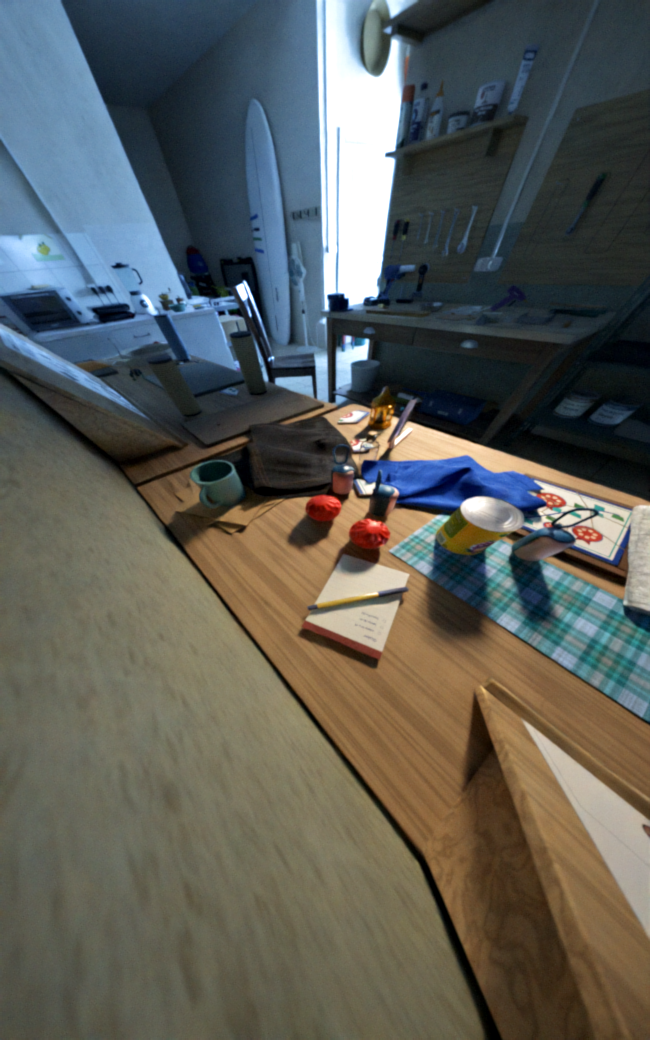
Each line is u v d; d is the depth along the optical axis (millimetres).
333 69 2069
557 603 331
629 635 301
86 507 236
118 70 2593
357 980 87
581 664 284
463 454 572
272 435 658
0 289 1903
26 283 1950
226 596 368
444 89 1225
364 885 128
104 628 125
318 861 116
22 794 58
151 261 2243
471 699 270
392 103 2414
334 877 116
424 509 463
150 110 3262
